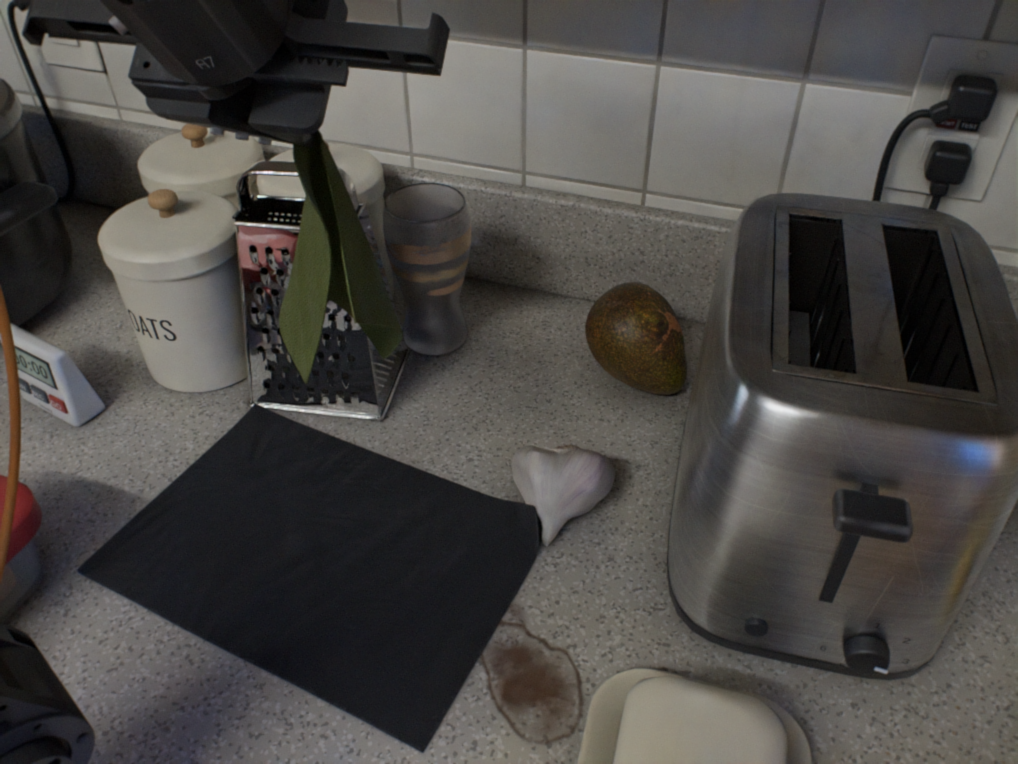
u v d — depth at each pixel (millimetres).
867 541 417
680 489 510
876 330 435
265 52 311
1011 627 520
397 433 650
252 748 461
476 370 708
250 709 479
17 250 702
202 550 563
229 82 314
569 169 728
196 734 467
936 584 426
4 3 818
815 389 401
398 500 596
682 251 717
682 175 697
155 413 667
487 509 590
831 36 594
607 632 517
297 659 501
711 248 706
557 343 736
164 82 330
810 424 391
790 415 393
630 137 691
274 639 511
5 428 654
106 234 620
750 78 631
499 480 613
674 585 515
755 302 455
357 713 475
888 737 466
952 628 519
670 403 677
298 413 667
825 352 503
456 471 620
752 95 638
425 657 502
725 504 435
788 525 424
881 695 485
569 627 519
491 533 574
